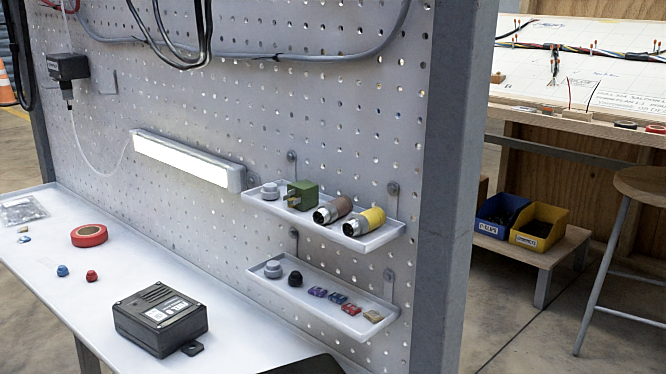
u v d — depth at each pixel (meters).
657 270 2.446
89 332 0.750
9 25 1.130
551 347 1.988
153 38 0.805
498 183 2.877
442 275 0.525
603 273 1.820
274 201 0.633
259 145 0.697
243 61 0.674
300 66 0.607
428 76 0.496
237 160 0.739
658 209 2.460
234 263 0.815
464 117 0.464
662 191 1.684
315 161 0.631
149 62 0.831
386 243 0.588
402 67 0.513
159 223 0.953
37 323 2.116
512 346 1.992
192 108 0.782
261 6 0.625
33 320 2.135
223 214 0.800
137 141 0.877
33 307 2.217
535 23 2.312
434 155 0.495
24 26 1.058
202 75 0.748
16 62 1.155
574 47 2.030
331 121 0.596
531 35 2.231
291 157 0.651
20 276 0.869
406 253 0.571
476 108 0.473
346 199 0.589
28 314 2.172
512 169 2.873
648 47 1.937
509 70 2.043
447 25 0.452
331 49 0.569
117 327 0.742
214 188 0.798
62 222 1.080
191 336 0.725
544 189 2.805
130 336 0.725
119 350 0.714
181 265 0.922
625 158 2.498
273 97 0.653
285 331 0.753
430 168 0.502
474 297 2.292
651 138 1.504
